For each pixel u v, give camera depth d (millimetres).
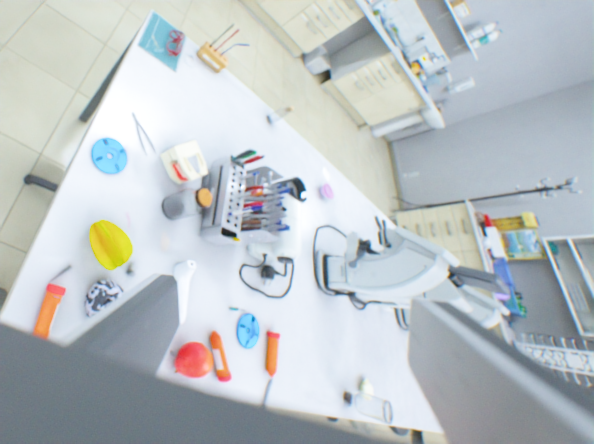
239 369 649
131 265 569
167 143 731
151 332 71
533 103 3049
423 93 2985
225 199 670
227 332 662
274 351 690
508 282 2516
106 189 604
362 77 3128
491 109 3383
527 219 2606
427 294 810
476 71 3068
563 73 2746
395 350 1105
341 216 1146
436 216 3038
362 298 997
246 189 723
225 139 862
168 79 805
